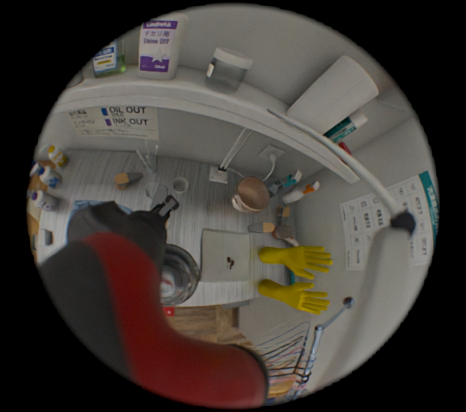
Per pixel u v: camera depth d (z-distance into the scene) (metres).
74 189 0.293
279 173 0.660
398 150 0.209
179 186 0.487
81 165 0.321
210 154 0.521
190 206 0.488
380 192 0.059
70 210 0.271
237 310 1.181
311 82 0.199
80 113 0.179
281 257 0.445
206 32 0.104
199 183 0.527
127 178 0.378
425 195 0.122
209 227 0.495
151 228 0.125
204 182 0.536
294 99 0.261
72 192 0.286
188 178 0.513
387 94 0.110
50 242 0.186
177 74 0.159
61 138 0.214
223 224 0.520
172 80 0.149
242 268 0.477
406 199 0.196
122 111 0.251
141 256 0.076
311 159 0.518
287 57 0.151
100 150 0.385
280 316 0.651
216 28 0.096
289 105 0.283
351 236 0.402
